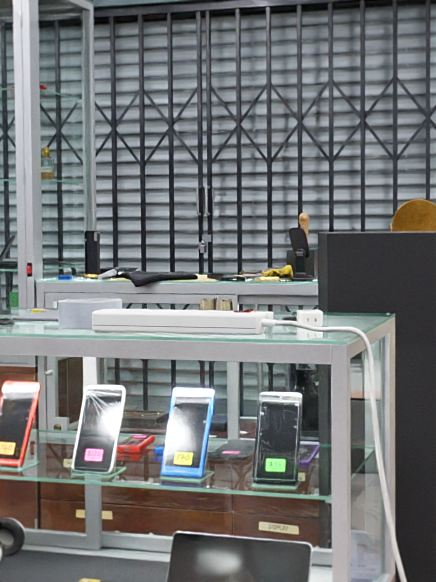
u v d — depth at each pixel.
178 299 3.379
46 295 3.505
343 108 5.724
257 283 3.301
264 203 5.860
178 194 6.008
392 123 5.652
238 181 5.749
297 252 3.334
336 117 5.737
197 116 5.794
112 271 3.642
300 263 3.330
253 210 5.894
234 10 5.864
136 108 6.042
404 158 5.644
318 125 5.764
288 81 5.800
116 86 6.079
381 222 5.702
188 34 5.932
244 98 5.872
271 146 5.709
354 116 5.709
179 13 5.826
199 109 5.788
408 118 5.634
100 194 6.137
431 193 5.621
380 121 5.674
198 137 5.798
